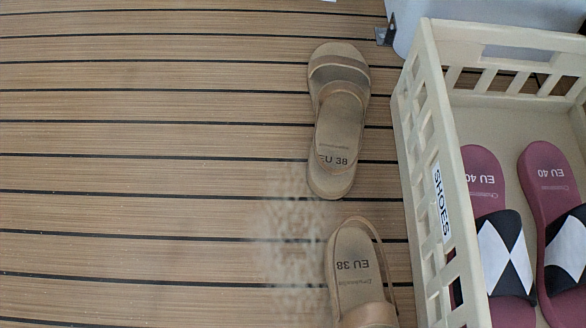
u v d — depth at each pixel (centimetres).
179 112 68.5
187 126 67.4
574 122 69.6
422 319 53.6
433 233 51.8
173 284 56.3
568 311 53.2
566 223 54.7
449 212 47.5
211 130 67.3
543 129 69.7
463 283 42.9
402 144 64.2
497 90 74.4
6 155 63.3
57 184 61.7
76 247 57.6
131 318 53.9
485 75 65.1
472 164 62.4
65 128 66.0
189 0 80.1
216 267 57.7
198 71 72.4
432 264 58.2
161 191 62.2
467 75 75.5
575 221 53.8
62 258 56.7
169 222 60.2
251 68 73.2
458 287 53.3
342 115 68.0
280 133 67.7
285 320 55.0
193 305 55.2
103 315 53.7
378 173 65.5
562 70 63.0
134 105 68.6
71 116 67.1
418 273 55.9
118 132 66.2
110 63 72.3
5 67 71.1
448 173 47.8
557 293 53.3
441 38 58.5
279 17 79.1
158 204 61.3
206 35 76.2
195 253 58.4
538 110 71.1
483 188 60.7
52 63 71.8
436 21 56.7
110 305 54.4
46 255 56.7
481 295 40.2
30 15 77.0
